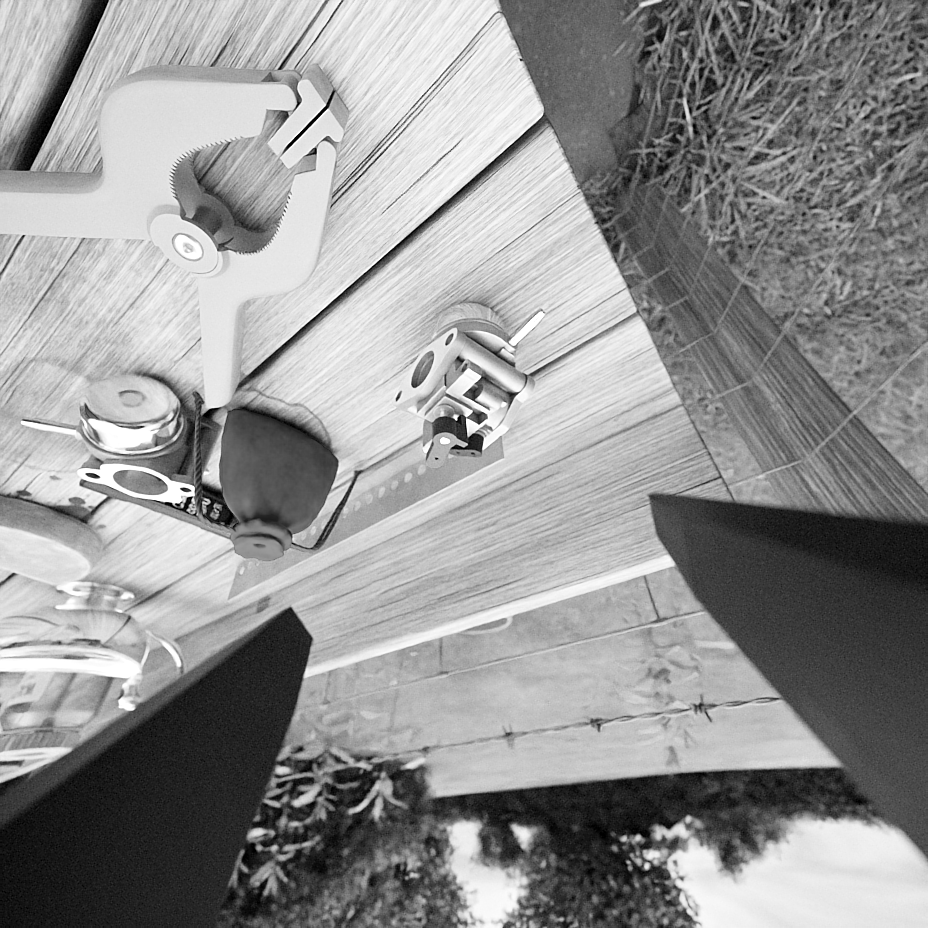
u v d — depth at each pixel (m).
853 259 1.054
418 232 0.223
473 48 0.165
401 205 0.205
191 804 0.062
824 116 0.852
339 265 0.226
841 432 0.469
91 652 0.514
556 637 3.430
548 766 16.544
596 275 0.240
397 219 0.210
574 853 32.052
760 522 0.052
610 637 3.591
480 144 0.188
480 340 0.228
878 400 1.450
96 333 0.248
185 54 0.163
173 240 0.178
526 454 0.363
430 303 0.247
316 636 0.456
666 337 1.230
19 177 0.173
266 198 0.199
